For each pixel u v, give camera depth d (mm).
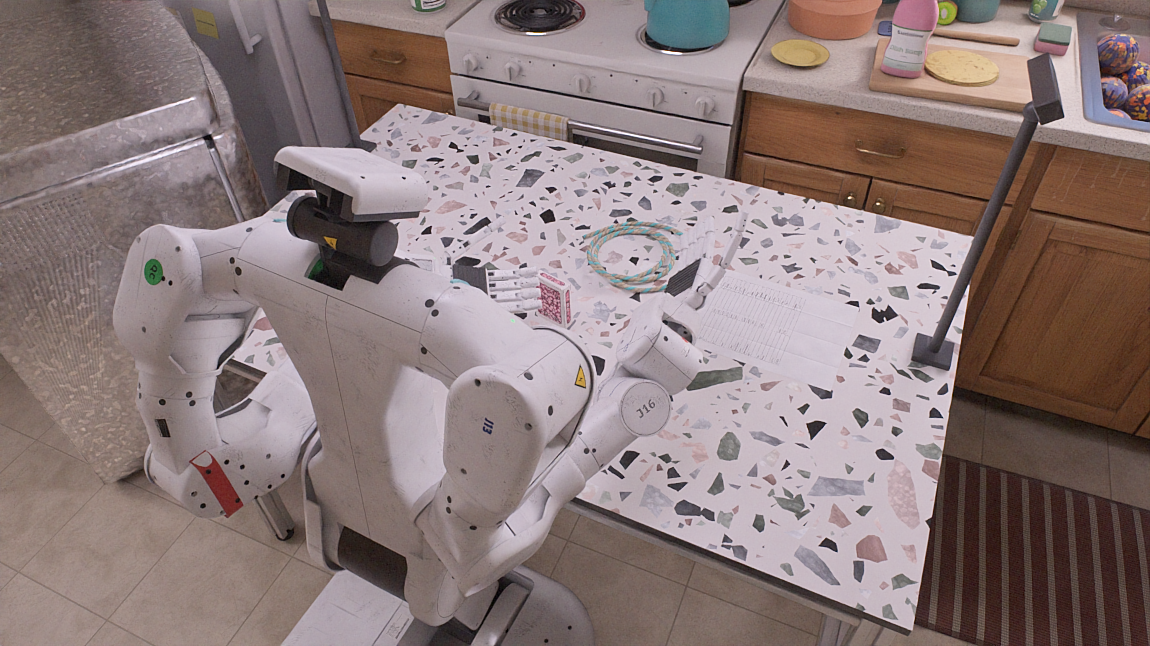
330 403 899
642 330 1057
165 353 884
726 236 1523
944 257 1455
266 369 1314
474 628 1355
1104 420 1965
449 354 750
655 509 1095
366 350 804
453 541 876
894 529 1059
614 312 1382
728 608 1781
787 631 1738
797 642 1720
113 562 1920
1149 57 1806
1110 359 1847
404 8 2051
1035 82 944
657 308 1073
